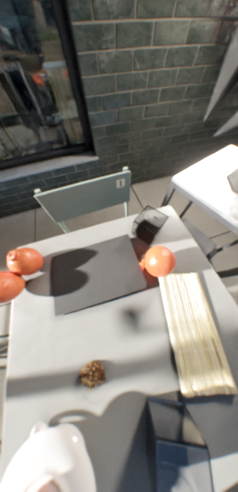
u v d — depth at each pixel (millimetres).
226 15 650
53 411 219
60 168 1131
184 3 584
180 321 277
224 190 434
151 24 612
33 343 270
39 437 171
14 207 1330
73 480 148
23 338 275
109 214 1368
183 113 1038
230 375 228
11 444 200
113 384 235
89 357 257
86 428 208
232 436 198
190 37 685
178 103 961
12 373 246
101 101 822
